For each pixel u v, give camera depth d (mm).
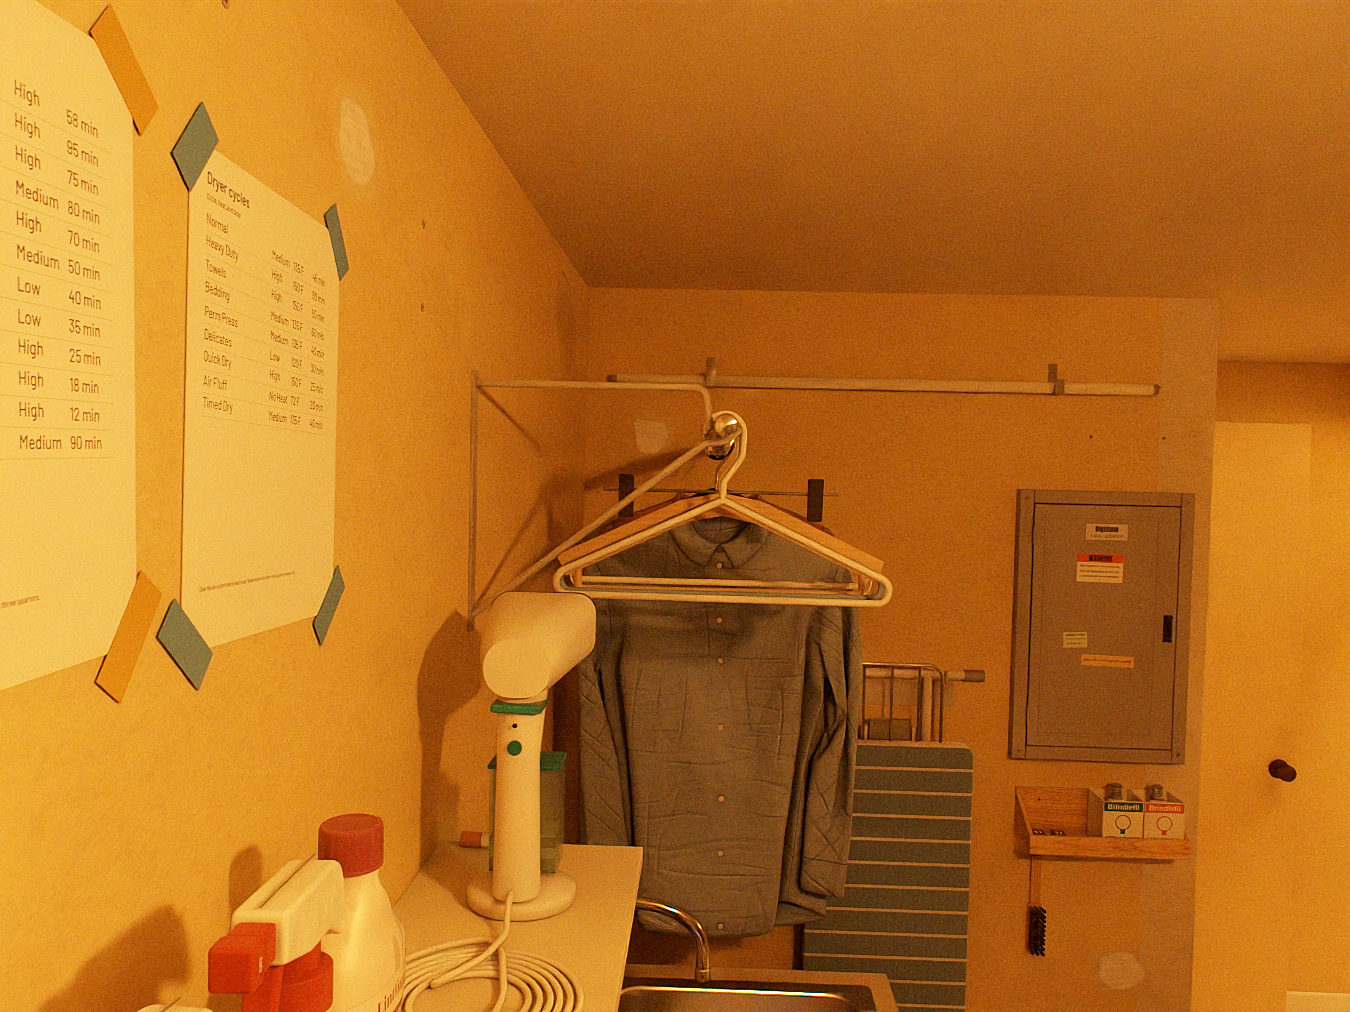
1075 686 2234
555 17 902
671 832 1759
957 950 2216
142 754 508
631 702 1748
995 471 2255
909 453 2260
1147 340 2236
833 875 1744
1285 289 2104
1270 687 3296
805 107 1111
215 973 386
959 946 2216
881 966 2222
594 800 1758
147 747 512
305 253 691
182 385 538
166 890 534
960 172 1338
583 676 1753
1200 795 3310
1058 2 852
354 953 541
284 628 675
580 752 1765
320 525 729
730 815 1769
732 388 2266
